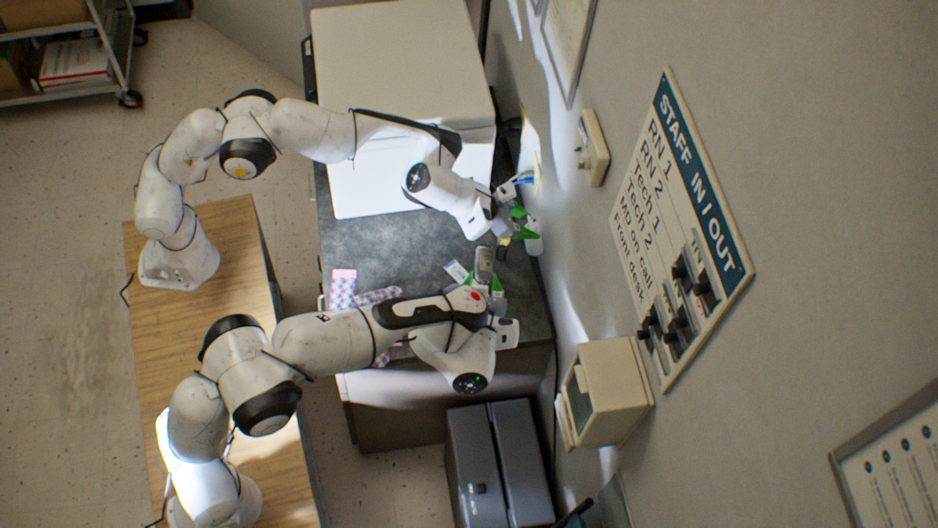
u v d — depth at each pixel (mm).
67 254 2793
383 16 1970
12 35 2666
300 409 2409
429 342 1496
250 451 1852
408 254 2029
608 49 1317
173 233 1787
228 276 2091
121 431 2469
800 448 849
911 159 616
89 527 2305
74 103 3164
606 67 1340
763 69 834
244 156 1570
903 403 647
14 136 3062
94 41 3060
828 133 731
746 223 921
